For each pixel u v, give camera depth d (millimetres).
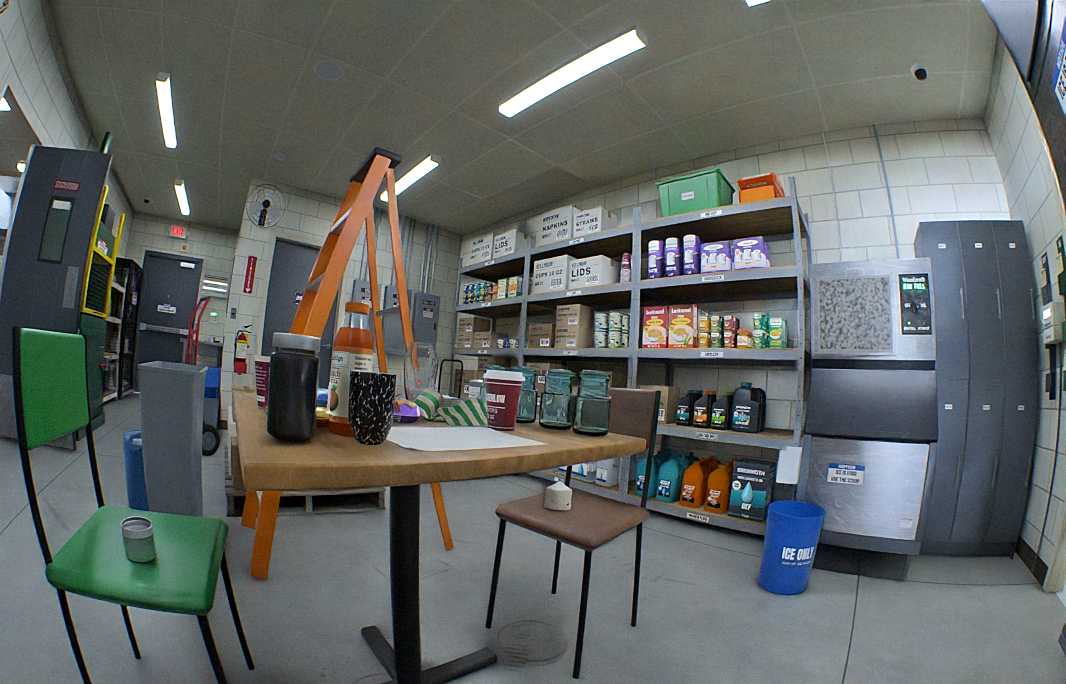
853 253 2167
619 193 3773
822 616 1138
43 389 319
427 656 1030
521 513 1211
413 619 852
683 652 1093
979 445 1170
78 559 309
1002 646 397
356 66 2225
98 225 1790
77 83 1181
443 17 1857
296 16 1647
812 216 2402
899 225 1889
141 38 1238
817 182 2362
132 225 4025
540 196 4374
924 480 1188
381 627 1135
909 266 1434
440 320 5609
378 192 4382
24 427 245
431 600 1379
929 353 1338
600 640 1198
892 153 1880
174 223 4610
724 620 1264
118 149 2356
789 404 2478
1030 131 623
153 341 4512
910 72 1333
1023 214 955
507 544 2040
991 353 1155
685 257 2625
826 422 1624
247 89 2220
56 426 357
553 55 2178
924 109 1540
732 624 1227
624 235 3151
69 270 1413
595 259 3201
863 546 1370
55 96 946
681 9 1636
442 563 1722
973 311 1259
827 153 2263
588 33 1952
